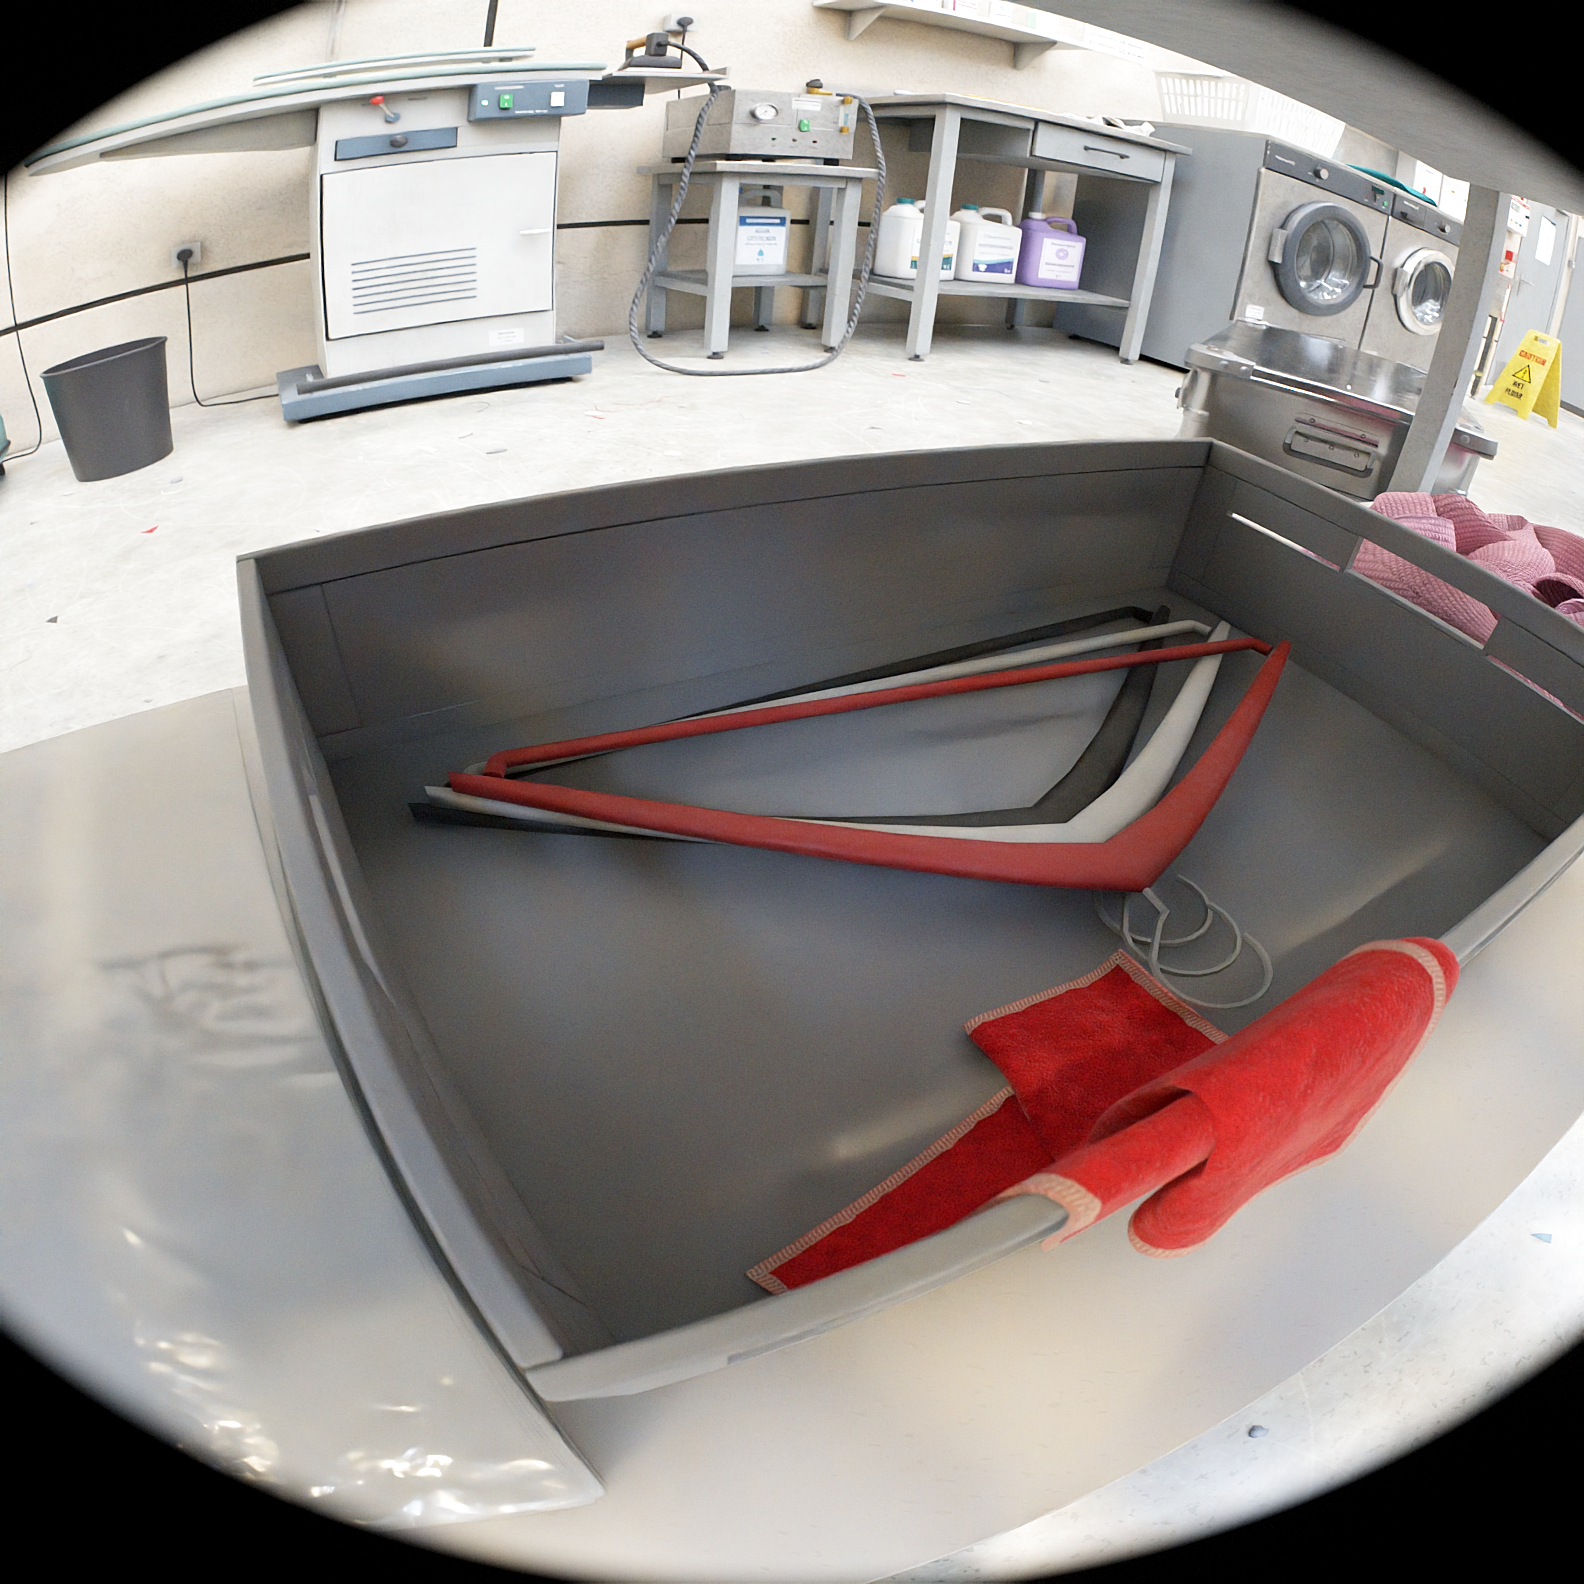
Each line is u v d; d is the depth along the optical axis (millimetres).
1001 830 360
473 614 374
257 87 1195
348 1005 156
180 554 1084
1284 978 318
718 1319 112
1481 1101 274
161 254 1461
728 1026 296
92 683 827
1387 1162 256
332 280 1384
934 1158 255
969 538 472
